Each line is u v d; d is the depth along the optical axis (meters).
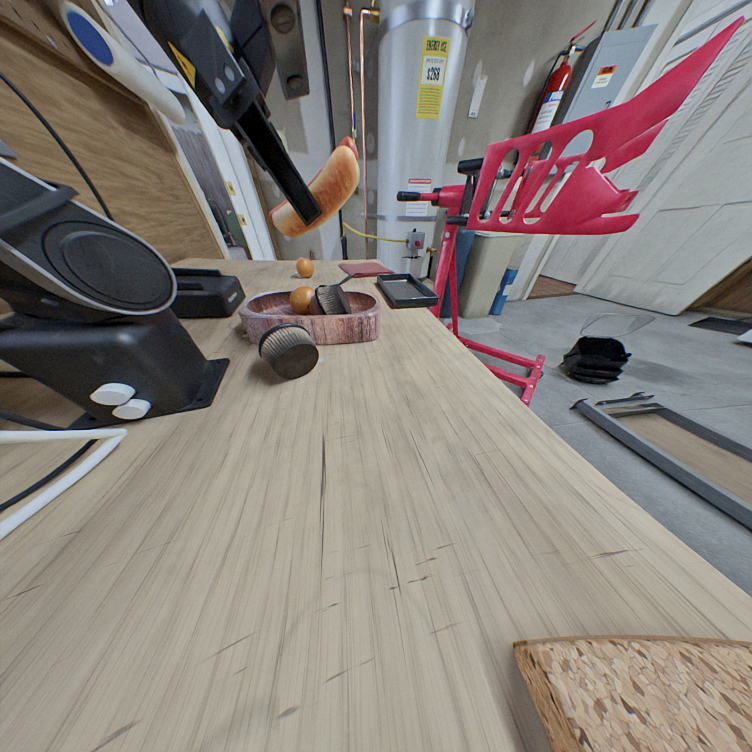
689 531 0.981
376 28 1.590
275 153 0.223
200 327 0.369
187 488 0.169
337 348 0.328
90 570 0.140
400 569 0.133
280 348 0.232
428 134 1.439
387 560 0.136
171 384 0.209
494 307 2.611
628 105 0.606
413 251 1.816
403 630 0.118
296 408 0.231
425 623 0.120
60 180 0.480
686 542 0.953
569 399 1.523
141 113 0.725
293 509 0.156
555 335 2.257
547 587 0.133
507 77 1.838
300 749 0.101
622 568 0.143
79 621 0.128
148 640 0.121
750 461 1.207
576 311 2.749
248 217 1.648
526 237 2.566
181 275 0.428
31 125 0.472
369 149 1.845
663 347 2.074
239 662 0.113
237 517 0.153
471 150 2.001
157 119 0.777
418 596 0.126
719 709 0.098
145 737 0.106
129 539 0.149
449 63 1.334
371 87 1.690
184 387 0.223
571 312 2.726
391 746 0.101
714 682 0.102
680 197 2.519
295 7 0.190
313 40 1.561
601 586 0.136
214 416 0.221
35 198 0.147
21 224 0.145
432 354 0.320
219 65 0.171
